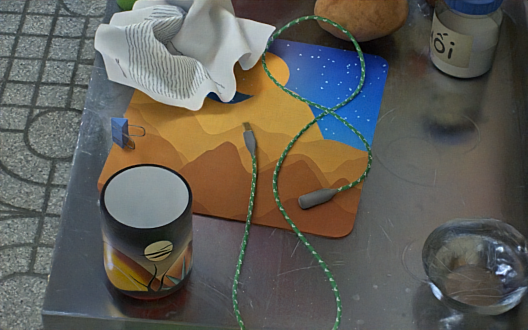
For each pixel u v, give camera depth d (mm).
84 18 2795
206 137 1440
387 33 1526
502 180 1415
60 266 1318
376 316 1289
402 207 1385
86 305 1286
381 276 1323
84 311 1281
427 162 1429
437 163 1429
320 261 1329
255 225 1362
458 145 1448
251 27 1539
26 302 2292
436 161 1430
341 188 1386
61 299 1290
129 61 1467
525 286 1297
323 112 1466
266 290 1307
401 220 1373
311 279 1317
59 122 2588
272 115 1466
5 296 2299
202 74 1470
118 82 1413
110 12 1577
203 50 1509
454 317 1291
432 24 1512
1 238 2387
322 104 1480
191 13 1473
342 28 1511
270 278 1317
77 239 1342
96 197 1380
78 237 1344
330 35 1561
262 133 1447
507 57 1547
